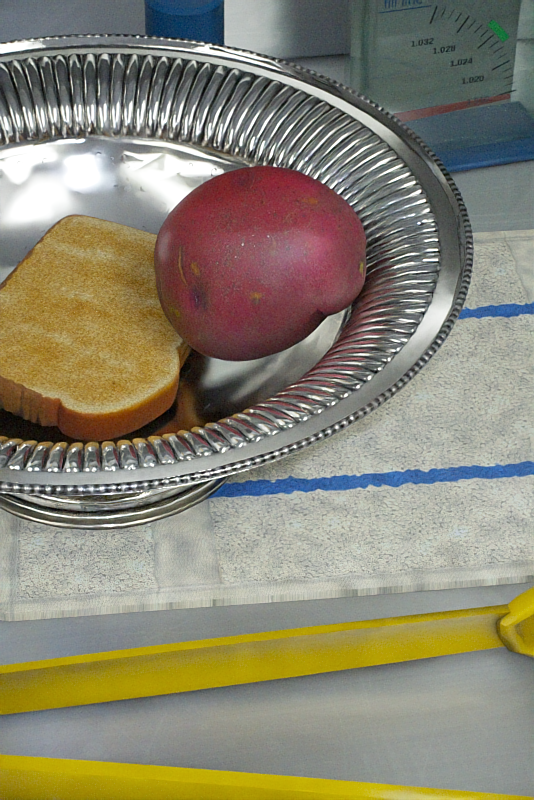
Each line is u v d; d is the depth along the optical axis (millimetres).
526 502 843
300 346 840
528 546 824
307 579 809
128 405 804
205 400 835
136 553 819
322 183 806
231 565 814
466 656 785
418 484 851
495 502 843
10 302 844
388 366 755
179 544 823
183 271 797
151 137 906
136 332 837
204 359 856
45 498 828
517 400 892
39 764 710
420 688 772
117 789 708
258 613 800
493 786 737
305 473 855
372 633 760
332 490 848
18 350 822
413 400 891
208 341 806
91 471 710
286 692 770
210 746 750
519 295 948
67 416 802
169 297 807
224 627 794
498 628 766
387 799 698
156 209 908
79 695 757
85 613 797
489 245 978
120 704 764
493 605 805
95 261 869
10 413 828
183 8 949
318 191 796
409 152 861
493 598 808
